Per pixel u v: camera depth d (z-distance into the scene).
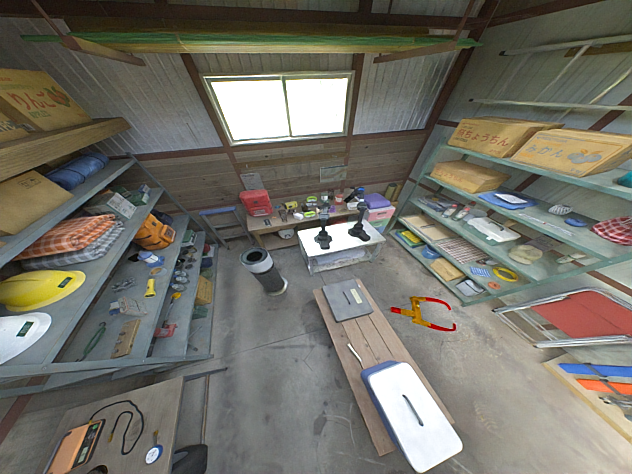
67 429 0.905
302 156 1.928
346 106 1.661
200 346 1.639
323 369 1.552
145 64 1.120
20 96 0.819
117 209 1.253
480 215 1.732
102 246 1.057
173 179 1.797
